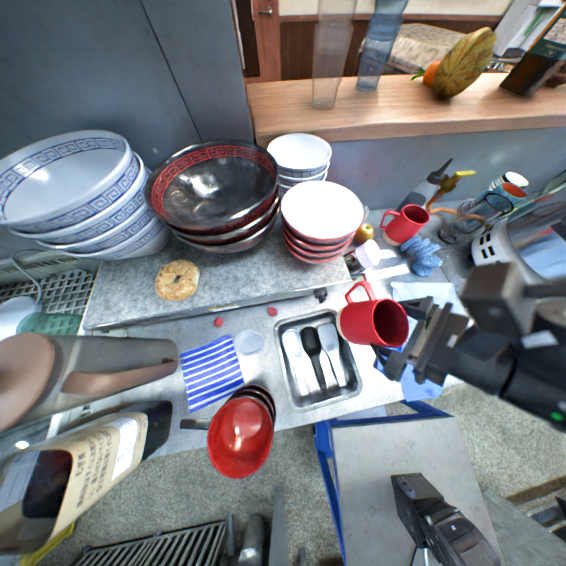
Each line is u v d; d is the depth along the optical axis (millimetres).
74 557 705
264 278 290
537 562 462
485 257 395
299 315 358
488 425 911
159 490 806
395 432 428
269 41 1270
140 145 265
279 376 340
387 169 404
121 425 221
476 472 828
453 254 463
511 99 347
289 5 1131
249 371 344
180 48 184
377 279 427
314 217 257
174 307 269
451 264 450
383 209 537
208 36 181
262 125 284
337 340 347
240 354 357
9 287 425
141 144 264
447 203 551
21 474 173
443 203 551
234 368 337
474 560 224
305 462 856
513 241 340
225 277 291
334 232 242
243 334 375
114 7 153
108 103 213
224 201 283
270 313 373
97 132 213
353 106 317
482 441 881
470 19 1313
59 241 182
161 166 216
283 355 334
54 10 147
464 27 1355
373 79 385
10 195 188
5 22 146
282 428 303
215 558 602
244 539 682
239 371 338
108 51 175
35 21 149
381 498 375
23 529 154
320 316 379
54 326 381
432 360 155
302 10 1160
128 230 211
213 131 269
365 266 347
